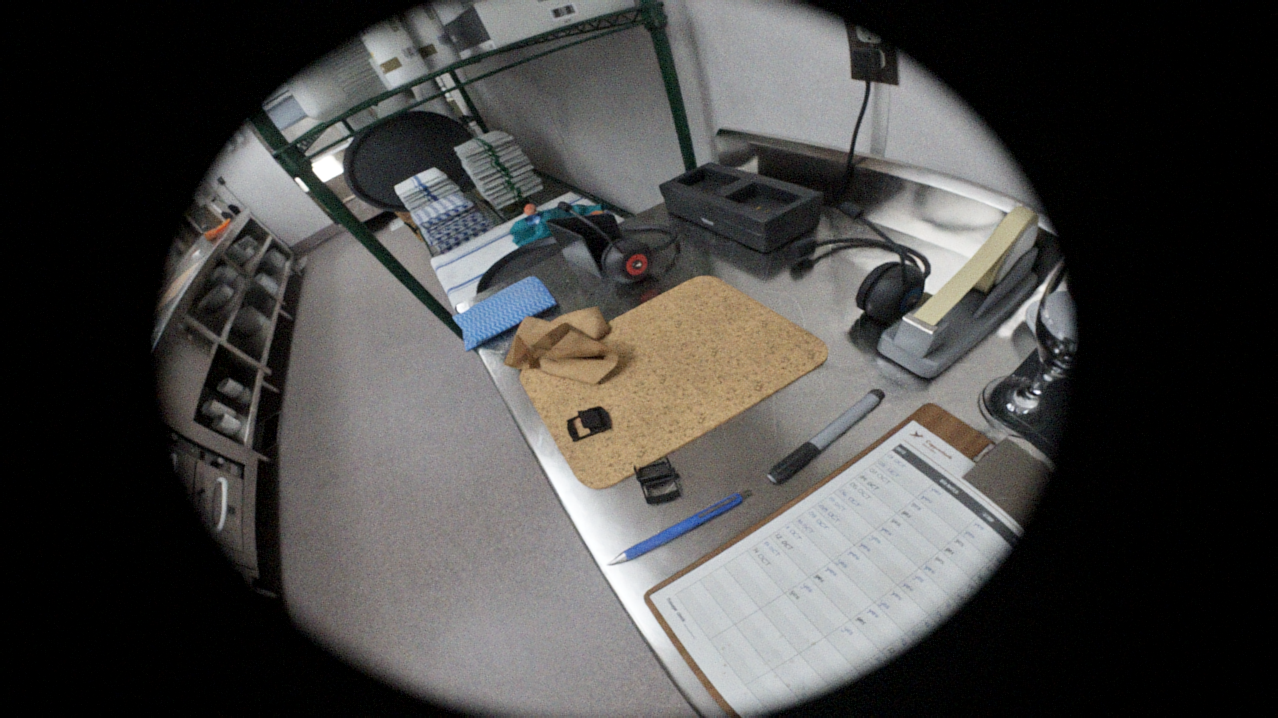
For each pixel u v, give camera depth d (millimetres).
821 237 529
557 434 419
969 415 313
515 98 1476
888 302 366
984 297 355
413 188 1398
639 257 534
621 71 815
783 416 367
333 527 1449
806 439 345
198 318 2343
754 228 514
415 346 2151
